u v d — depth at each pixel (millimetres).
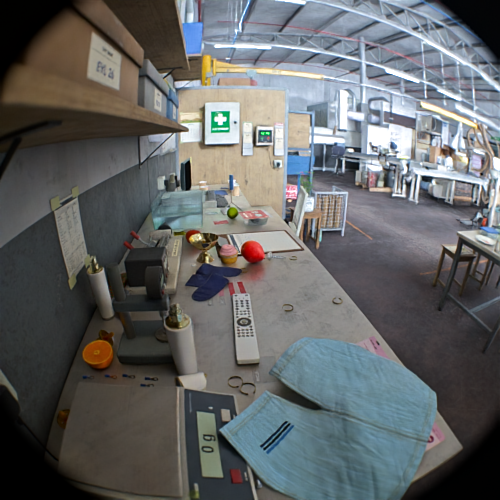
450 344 1604
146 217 1424
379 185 7094
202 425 322
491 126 6492
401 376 400
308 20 7427
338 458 285
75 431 245
